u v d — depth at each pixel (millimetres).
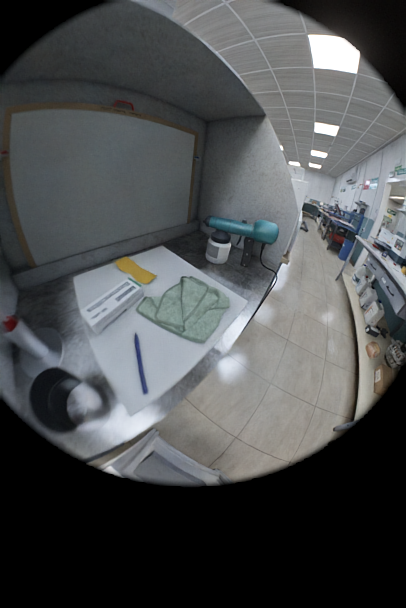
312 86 908
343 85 532
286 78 1005
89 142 321
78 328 245
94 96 266
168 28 93
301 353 738
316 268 1946
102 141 349
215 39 651
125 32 85
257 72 1098
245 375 664
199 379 197
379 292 873
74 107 232
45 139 218
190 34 112
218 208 770
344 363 498
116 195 465
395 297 304
